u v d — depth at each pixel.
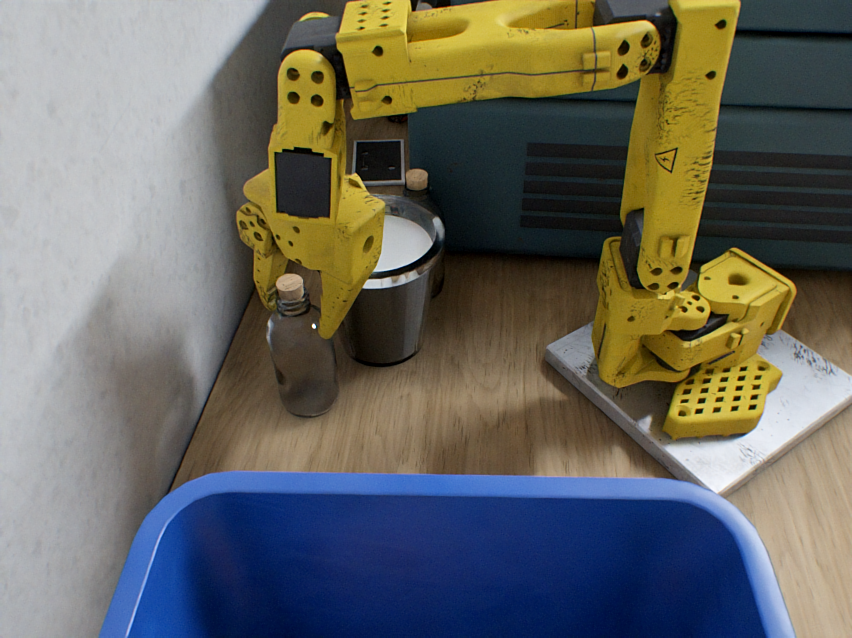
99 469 0.356
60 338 0.317
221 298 0.505
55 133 0.304
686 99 0.304
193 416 0.468
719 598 0.252
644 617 0.299
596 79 0.288
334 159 0.313
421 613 0.307
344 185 0.369
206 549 0.269
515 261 0.588
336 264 0.363
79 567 0.343
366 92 0.297
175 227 0.425
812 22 0.431
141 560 0.236
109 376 0.360
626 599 0.295
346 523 0.266
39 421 0.305
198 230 0.458
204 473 0.441
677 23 0.288
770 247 0.539
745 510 0.420
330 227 0.348
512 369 0.502
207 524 0.263
